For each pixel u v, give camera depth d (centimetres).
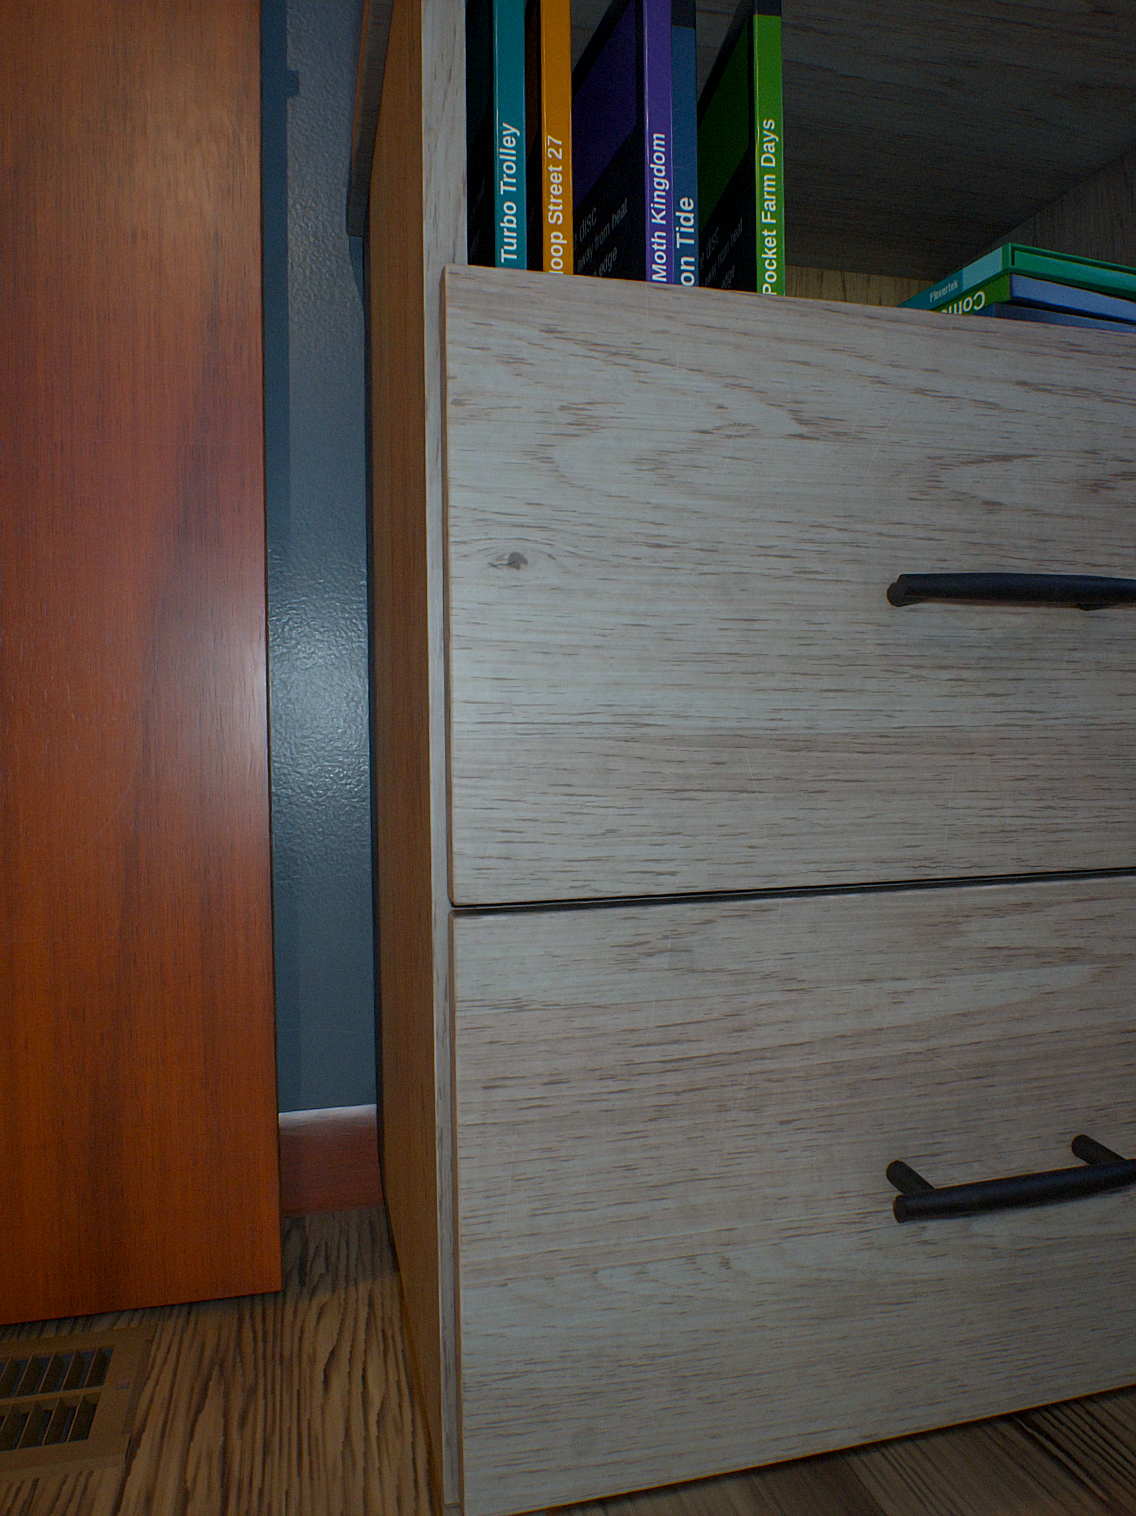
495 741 41.2
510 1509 42.2
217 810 67.4
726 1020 43.9
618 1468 43.3
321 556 82.4
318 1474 53.6
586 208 54.9
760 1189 44.5
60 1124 65.6
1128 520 48.3
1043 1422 56.8
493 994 41.5
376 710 72.3
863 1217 45.8
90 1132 66.0
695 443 42.9
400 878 56.4
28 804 64.7
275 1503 51.6
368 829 83.9
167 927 66.9
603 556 42.1
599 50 52.6
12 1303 65.1
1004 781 47.0
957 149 68.4
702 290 42.9
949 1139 46.8
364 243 77.9
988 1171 47.3
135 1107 66.6
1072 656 47.7
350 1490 52.5
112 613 65.6
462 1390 41.7
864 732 45.2
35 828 64.8
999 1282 47.7
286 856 82.4
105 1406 58.6
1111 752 48.4
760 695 43.9
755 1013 44.3
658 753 42.9
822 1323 45.5
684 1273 43.8
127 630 65.8
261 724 68.0
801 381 44.0
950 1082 46.7
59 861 65.2
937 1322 46.9
